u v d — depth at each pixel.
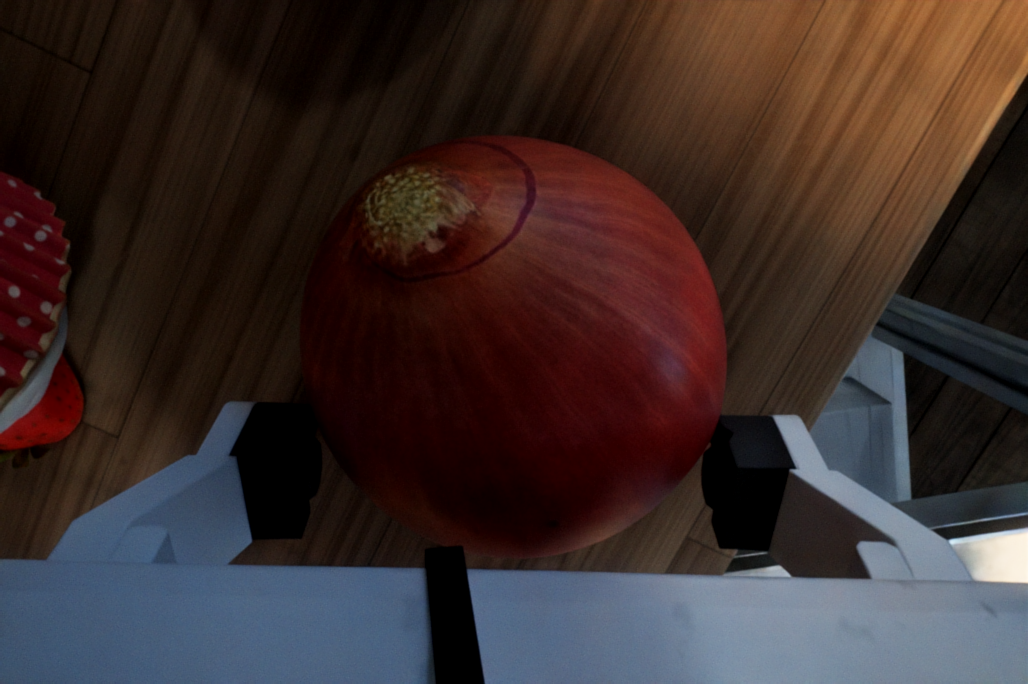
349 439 0.116
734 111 0.166
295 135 0.167
